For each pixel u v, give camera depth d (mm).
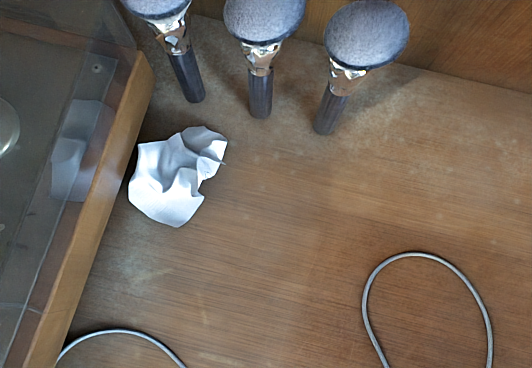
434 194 395
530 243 390
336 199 393
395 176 397
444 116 407
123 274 379
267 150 399
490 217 393
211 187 392
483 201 395
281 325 374
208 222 387
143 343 370
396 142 402
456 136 404
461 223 391
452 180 398
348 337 374
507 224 392
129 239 384
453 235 390
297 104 406
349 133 403
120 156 352
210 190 392
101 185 332
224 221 388
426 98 410
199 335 372
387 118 406
